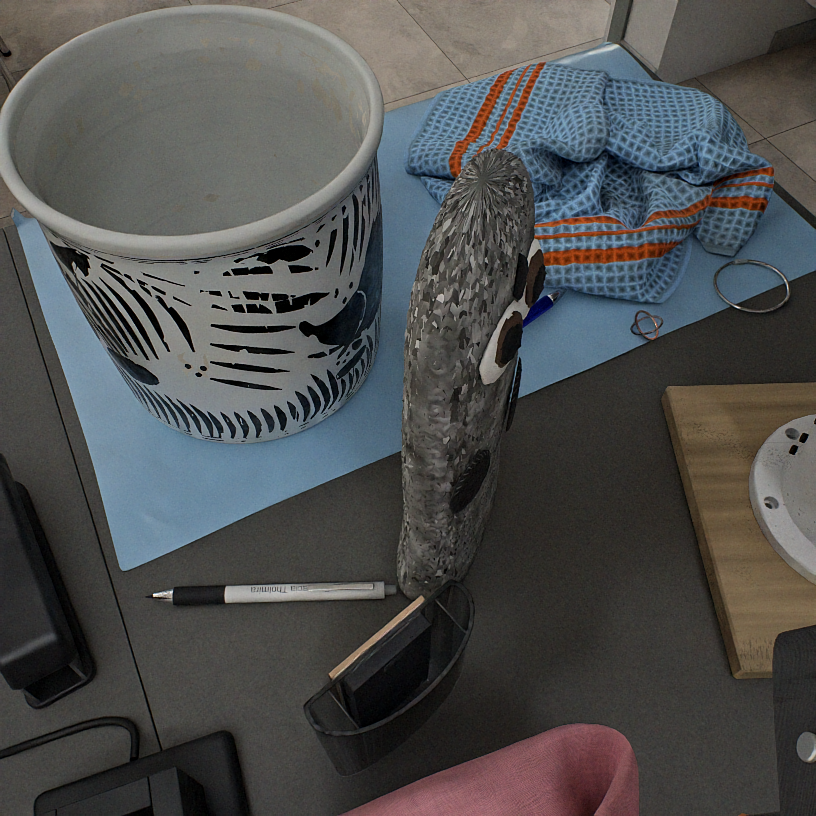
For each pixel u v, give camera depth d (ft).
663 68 7.305
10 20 8.038
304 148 1.730
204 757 1.325
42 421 1.756
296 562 1.575
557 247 1.932
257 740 1.390
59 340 1.880
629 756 0.989
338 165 1.691
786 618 1.454
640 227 1.944
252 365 1.456
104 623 1.504
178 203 1.833
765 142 7.065
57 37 7.884
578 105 2.307
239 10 1.524
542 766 0.978
